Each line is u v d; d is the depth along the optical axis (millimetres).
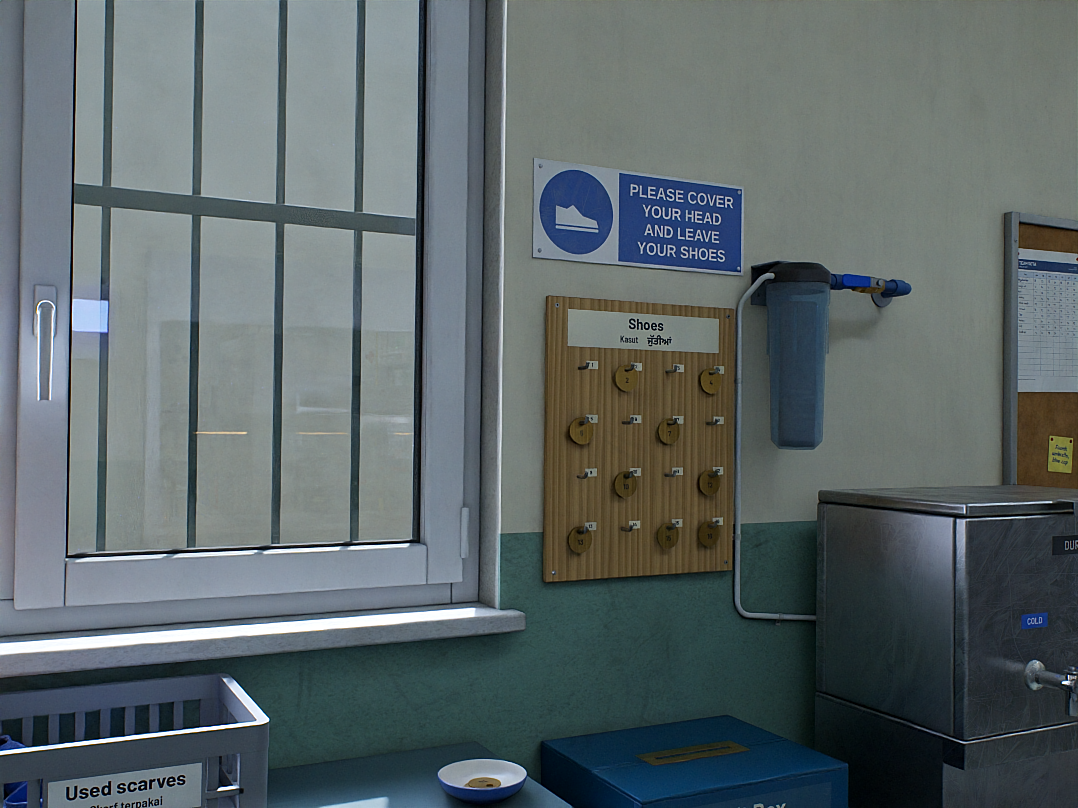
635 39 1793
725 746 1682
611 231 1766
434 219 1684
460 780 1435
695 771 1560
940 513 1641
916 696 1675
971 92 2156
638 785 1497
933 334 2104
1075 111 2300
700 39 1853
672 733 1749
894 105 2060
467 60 1711
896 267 2060
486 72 1750
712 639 1858
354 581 1621
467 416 1731
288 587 1576
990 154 2180
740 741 1709
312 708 1537
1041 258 2225
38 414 1425
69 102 1445
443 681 1629
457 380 1700
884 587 1739
